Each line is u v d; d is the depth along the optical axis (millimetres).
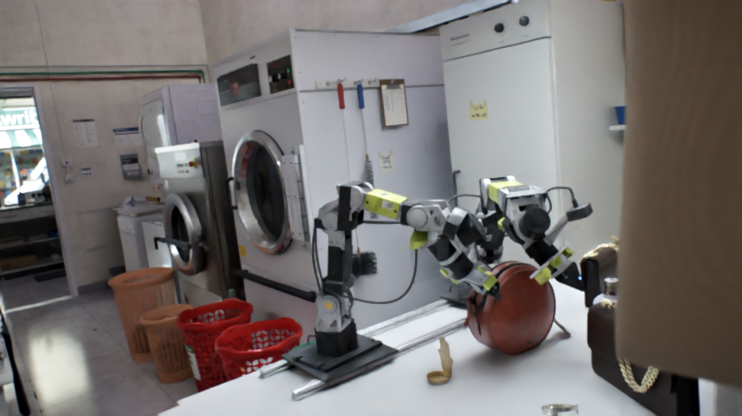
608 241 2521
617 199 2555
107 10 5791
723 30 155
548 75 2190
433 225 1110
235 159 3079
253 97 2861
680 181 166
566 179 2288
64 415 3025
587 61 2349
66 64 5577
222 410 1112
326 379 1143
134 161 5997
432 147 3062
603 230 2489
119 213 5315
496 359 1211
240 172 3122
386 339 1396
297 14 4751
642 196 180
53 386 3441
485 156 2521
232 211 3457
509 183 1303
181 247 3594
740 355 161
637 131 183
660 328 180
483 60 2436
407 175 2955
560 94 2236
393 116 2819
